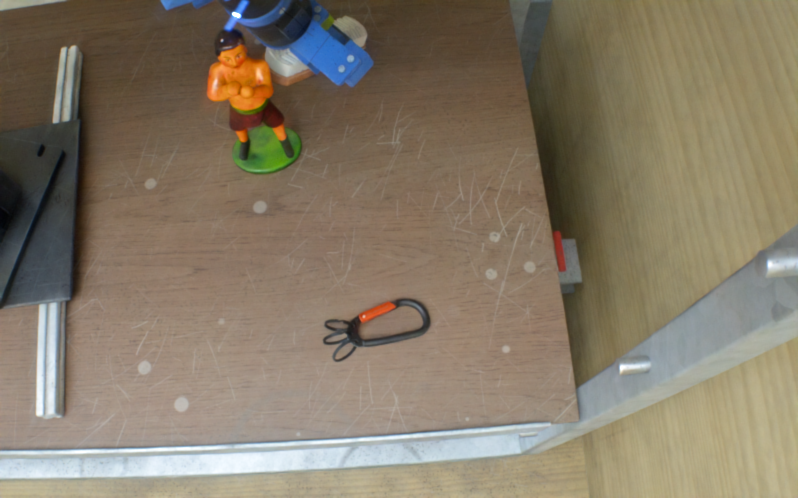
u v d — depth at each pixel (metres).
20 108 0.735
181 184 0.698
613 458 0.971
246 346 0.637
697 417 0.684
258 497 1.105
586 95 0.991
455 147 0.712
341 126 0.721
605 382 0.542
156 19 0.777
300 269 0.664
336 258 0.668
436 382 0.625
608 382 0.535
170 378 0.626
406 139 0.715
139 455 0.622
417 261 0.667
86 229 0.680
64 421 0.610
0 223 0.635
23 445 0.601
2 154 0.673
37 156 0.671
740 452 0.591
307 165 0.705
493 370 0.629
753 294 0.305
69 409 0.614
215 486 1.110
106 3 0.788
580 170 1.056
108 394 0.620
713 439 0.647
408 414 0.615
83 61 0.757
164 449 0.594
